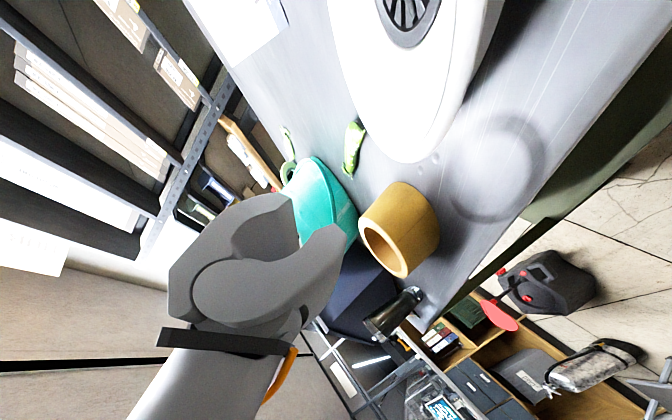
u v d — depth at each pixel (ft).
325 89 0.465
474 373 4.688
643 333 2.644
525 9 0.171
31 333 2.684
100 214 2.668
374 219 0.513
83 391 2.669
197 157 2.761
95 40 2.311
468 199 0.371
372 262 1.295
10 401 2.177
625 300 2.516
